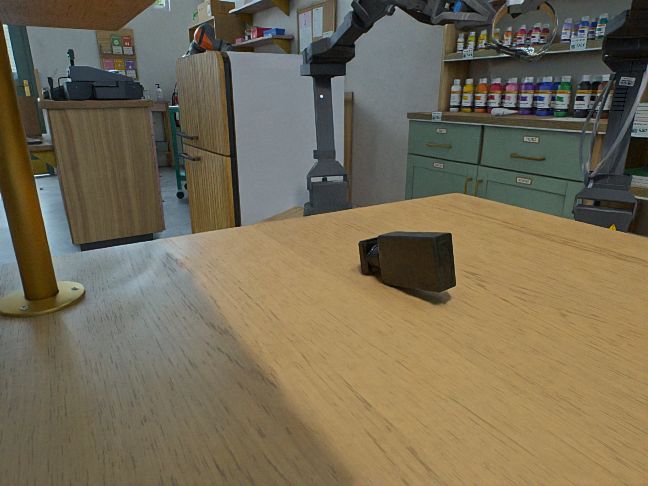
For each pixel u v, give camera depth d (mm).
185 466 208
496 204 687
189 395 257
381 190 3330
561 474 203
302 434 227
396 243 379
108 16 336
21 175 336
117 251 489
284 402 250
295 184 1889
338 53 969
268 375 274
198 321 339
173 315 348
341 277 419
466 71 2465
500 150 1908
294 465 208
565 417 238
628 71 808
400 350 300
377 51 3107
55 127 2507
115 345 307
